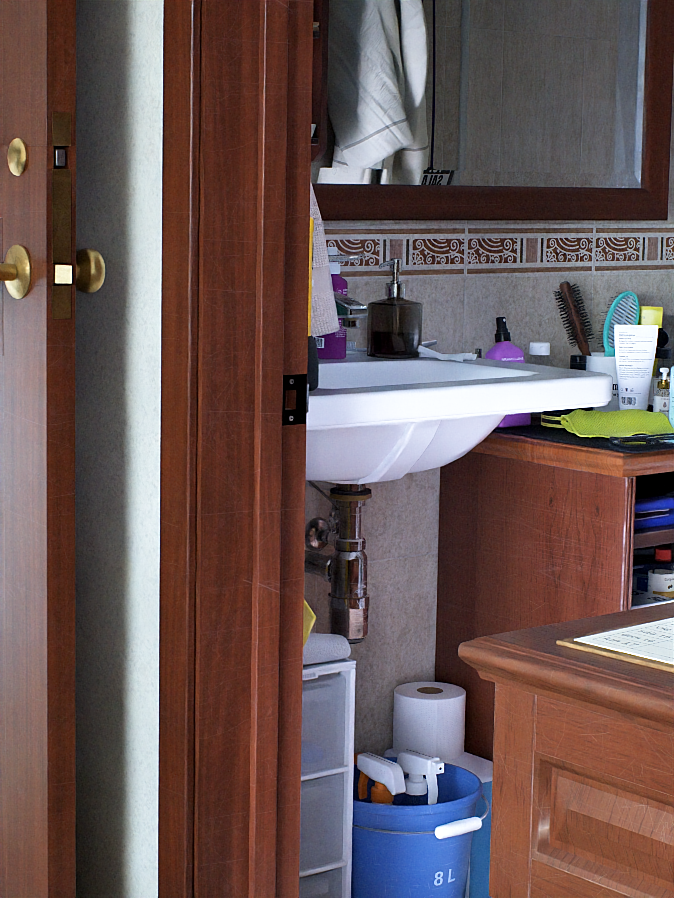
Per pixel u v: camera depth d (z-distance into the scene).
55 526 2.276
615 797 1.236
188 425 2.291
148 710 2.423
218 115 2.258
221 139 2.264
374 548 3.191
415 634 3.269
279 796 2.432
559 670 1.235
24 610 2.324
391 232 3.136
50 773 2.310
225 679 2.358
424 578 3.267
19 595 2.330
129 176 2.372
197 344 2.284
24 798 2.356
